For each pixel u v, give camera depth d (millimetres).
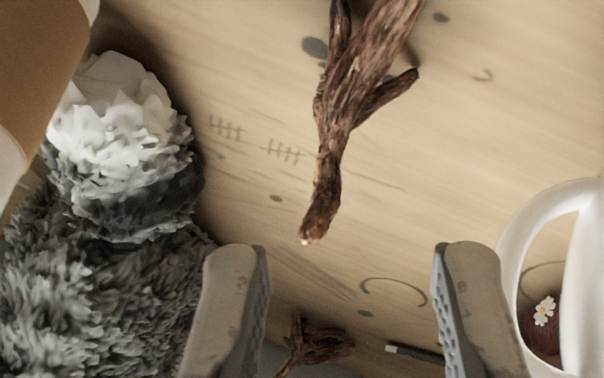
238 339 109
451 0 175
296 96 235
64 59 192
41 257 305
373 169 263
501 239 161
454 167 244
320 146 188
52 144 244
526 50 183
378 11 165
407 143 240
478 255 119
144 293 315
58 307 312
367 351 501
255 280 120
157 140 240
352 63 171
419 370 503
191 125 277
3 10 172
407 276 349
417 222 292
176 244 339
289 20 201
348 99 176
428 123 225
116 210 269
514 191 246
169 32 225
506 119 211
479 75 197
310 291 418
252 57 223
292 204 314
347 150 257
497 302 111
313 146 262
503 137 220
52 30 185
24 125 175
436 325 402
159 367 365
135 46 238
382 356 500
